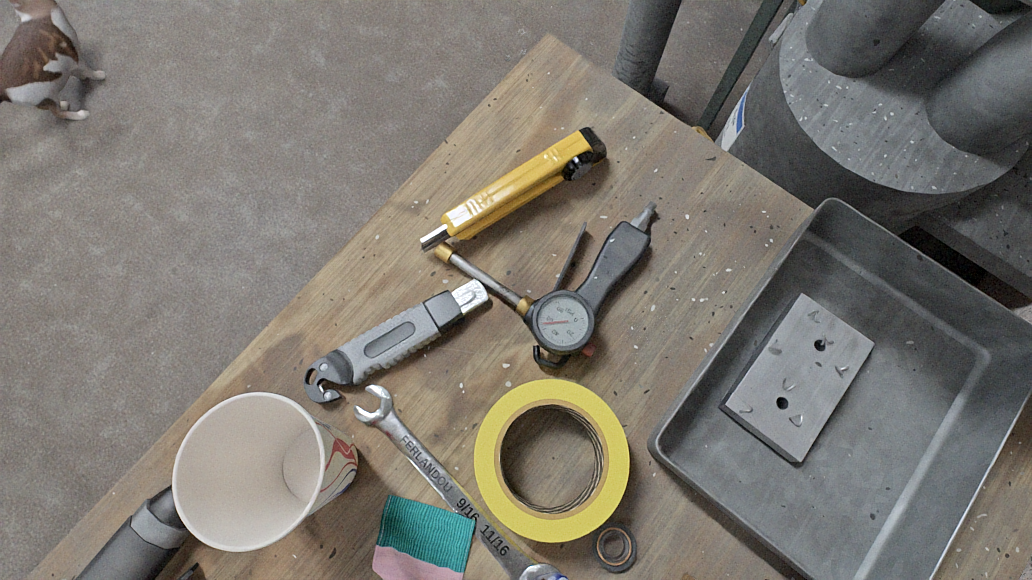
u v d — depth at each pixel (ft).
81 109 5.168
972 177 2.070
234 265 4.728
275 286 4.674
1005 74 1.828
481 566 1.453
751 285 1.675
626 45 4.141
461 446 1.540
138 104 5.184
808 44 2.223
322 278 1.680
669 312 1.651
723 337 1.496
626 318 1.645
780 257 1.557
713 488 1.505
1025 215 2.203
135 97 5.206
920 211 2.213
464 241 1.715
